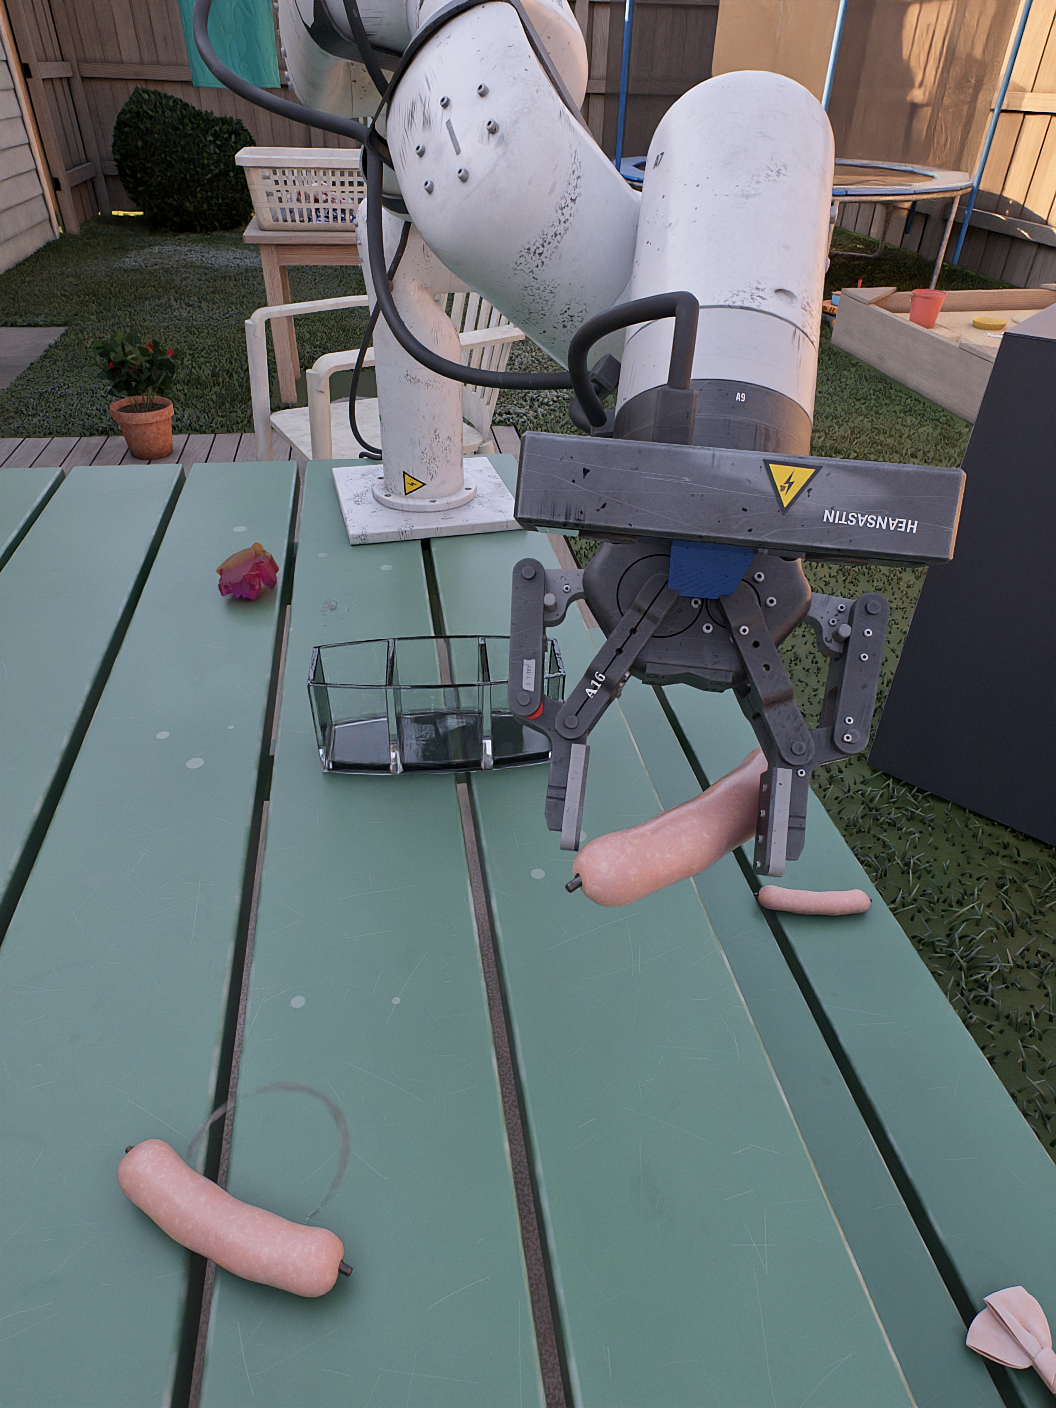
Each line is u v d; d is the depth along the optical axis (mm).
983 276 6178
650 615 318
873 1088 786
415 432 986
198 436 3351
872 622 319
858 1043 821
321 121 410
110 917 551
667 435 263
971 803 1703
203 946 534
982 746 1638
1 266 5623
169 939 538
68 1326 376
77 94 7145
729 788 333
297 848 602
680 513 254
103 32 7062
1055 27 5471
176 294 5310
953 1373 618
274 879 579
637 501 255
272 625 840
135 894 566
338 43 503
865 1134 752
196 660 788
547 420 3547
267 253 3376
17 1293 385
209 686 756
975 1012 1360
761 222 322
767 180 325
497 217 343
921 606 1596
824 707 335
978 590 1521
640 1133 446
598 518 256
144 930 543
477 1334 376
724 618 320
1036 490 1398
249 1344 371
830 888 976
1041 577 1448
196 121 6720
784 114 330
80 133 7316
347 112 623
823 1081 789
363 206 882
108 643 810
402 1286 389
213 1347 370
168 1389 360
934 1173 727
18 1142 437
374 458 1191
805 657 2176
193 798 641
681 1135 446
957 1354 627
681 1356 371
